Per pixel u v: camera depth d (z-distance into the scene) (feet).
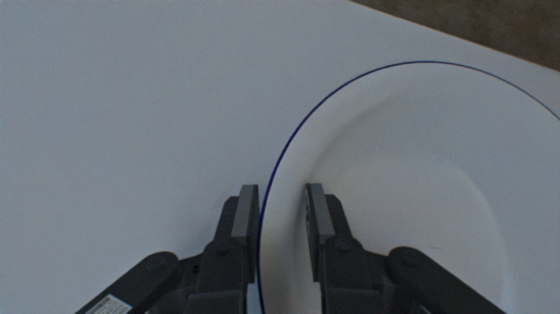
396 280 0.273
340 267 0.273
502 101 0.499
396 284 0.275
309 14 0.627
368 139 0.533
